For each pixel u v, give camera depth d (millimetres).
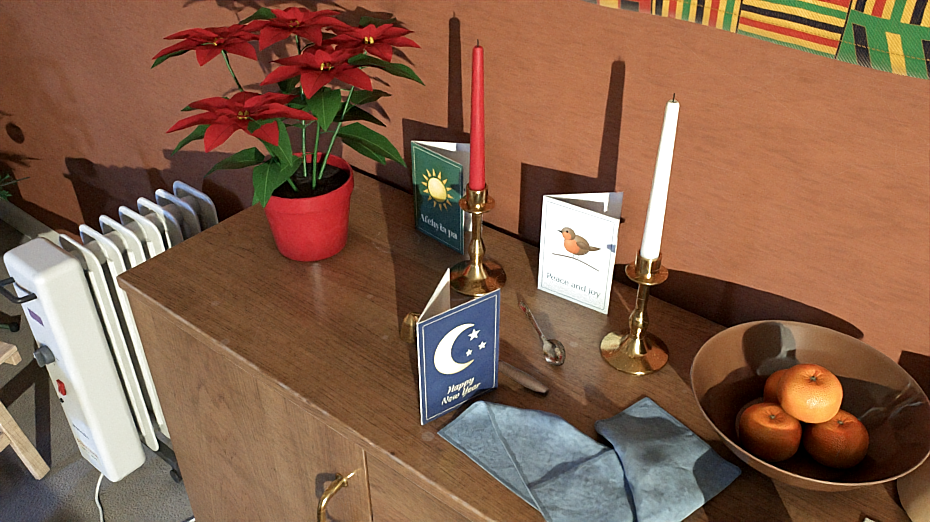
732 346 934
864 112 847
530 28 1064
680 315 1081
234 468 1223
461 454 888
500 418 918
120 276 1161
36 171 2423
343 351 1027
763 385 938
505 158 1198
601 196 1053
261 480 1175
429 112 1255
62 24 1889
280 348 1032
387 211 1299
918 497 809
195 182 1832
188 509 1805
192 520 1775
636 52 983
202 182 1811
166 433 1868
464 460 881
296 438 1031
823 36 756
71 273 1496
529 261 1184
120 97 1873
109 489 1852
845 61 754
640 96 1007
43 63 2051
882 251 903
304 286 1139
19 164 2487
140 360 1740
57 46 1958
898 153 844
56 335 1528
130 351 1768
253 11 1416
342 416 936
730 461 878
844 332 978
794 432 835
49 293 1476
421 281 1146
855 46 742
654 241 914
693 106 968
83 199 2292
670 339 1042
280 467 1108
